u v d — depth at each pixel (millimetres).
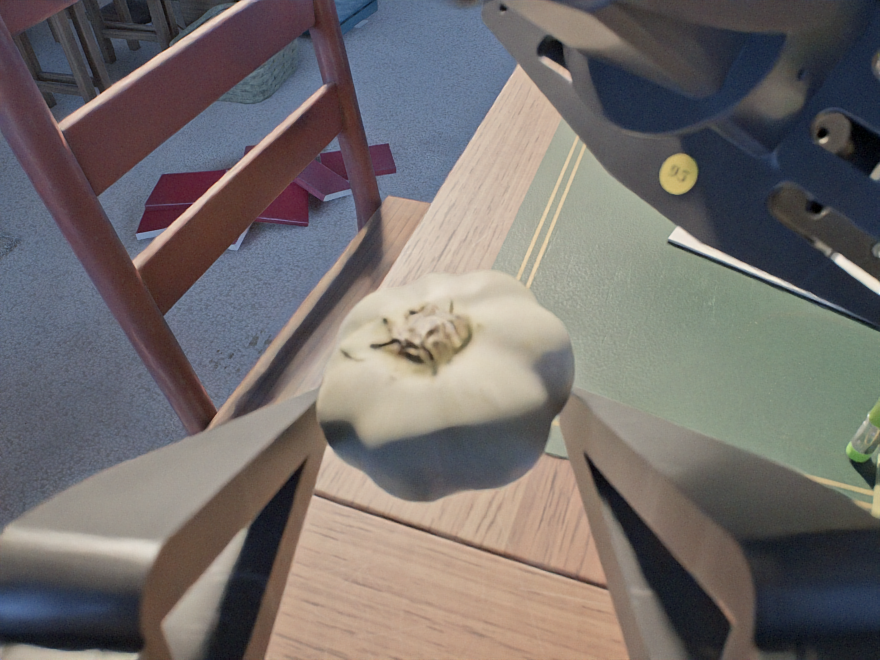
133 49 2214
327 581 192
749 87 95
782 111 116
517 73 393
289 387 643
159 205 1540
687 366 240
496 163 330
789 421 222
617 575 112
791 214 136
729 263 273
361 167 795
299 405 128
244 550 114
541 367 120
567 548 196
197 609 106
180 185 1574
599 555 122
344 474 216
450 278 137
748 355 242
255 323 1331
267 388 643
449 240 292
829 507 78
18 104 401
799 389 231
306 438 128
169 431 1161
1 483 1096
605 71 112
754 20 70
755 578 69
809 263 120
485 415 112
